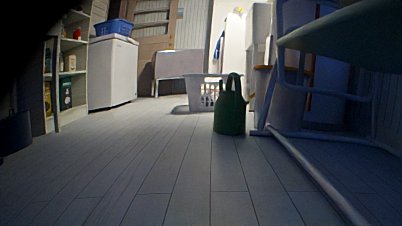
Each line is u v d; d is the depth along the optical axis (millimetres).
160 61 2758
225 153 790
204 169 658
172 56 2796
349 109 1466
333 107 1258
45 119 1259
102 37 1632
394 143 1076
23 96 1080
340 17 335
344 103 1307
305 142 1009
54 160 740
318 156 847
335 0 375
